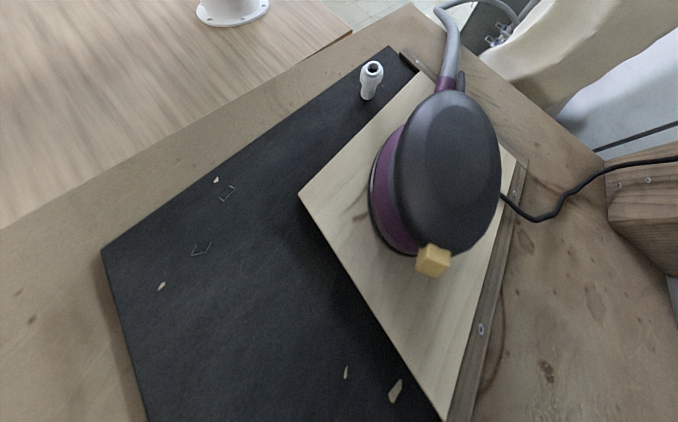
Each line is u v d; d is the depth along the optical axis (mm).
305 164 239
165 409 133
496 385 179
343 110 293
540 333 208
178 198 193
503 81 437
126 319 148
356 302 184
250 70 407
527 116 393
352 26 1394
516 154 321
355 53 369
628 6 374
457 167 154
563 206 300
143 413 132
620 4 374
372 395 157
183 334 151
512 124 370
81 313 147
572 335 214
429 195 139
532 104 418
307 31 511
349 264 189
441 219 134
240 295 169
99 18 387
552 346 205
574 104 753
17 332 136
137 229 175
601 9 405
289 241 196
